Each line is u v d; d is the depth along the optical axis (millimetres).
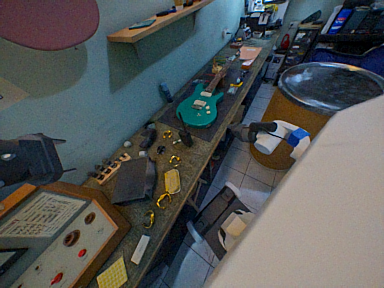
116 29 562
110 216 481
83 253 417
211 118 762
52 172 260
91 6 386
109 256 478
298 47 1762
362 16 1277
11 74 379
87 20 390
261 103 1982
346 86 695
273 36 1524
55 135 516
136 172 591
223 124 794
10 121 409
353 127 66
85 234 457
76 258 418
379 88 652
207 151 692
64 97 498
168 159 697
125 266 454
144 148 740
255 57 1262
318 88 717
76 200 478
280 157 1102
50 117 485
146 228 515
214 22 1201
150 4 646
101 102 618
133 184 557
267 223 53
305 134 349
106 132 694
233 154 1522
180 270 988
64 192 438
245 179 1329
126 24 588
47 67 434
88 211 505
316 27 1551
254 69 1134
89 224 475
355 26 1343
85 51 501
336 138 67
